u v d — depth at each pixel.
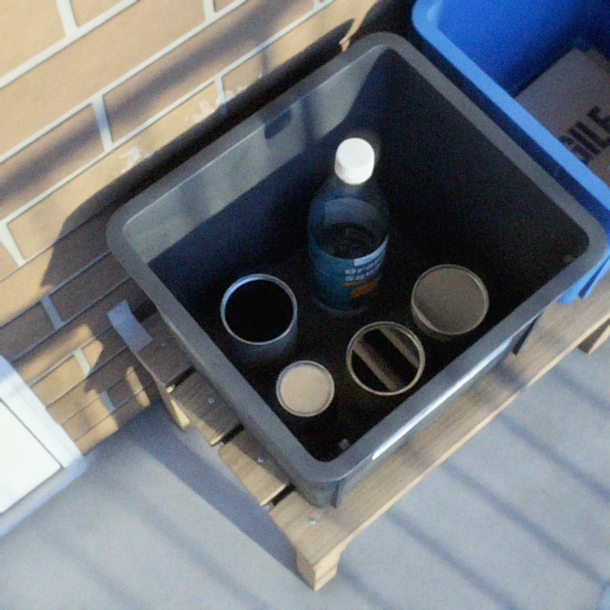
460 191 0.992
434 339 1.008
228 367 0.813
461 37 1.039
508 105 0.910
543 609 1.290
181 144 0.921
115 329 1.124
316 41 0.949
